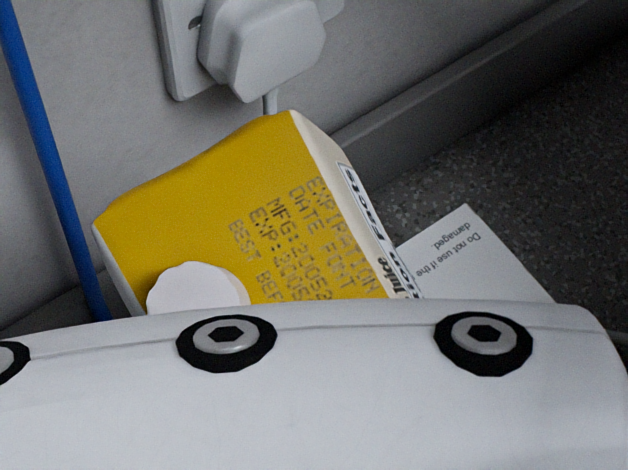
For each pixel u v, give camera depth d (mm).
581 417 85
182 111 479
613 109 599
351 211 251
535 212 579
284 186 251
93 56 424
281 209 251
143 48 435
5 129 430
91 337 100
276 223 251
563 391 86
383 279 245
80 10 401
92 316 543
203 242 255
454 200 590
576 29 581
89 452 92
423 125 572
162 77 455
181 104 475
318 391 89
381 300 99
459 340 89
